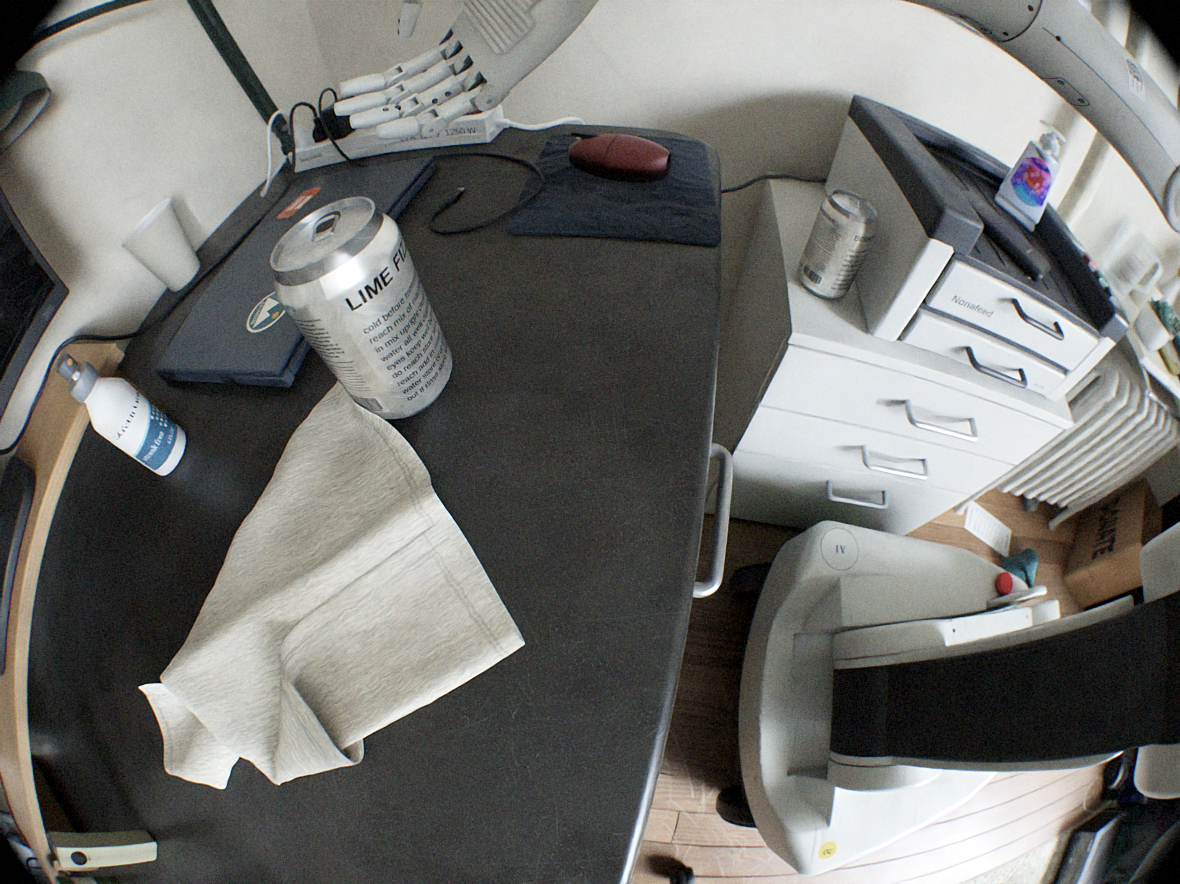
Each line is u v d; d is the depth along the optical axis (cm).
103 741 13.1
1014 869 38.1
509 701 18.1
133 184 25.9
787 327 44.3
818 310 43.8
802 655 56.5
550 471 23.3
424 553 20.9
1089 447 54.8
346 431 24.7
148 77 18.0
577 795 15.9
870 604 51.9
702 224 32.6
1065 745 13.0
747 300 71.7
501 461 23.7
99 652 16.7
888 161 33.8
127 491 23.5
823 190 57.1
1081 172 26.7
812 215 53.1
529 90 55.9
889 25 29.9
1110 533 65.3
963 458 52.7
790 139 54.6
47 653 15.0
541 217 33.5
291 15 34.1
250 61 33.4
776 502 81.2
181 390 28.0
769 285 55.5
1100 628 14.1
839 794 40.1
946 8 7.7
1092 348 26.8
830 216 35.7
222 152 38.7
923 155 30.3
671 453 23.6
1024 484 76.8
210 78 28.5
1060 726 14.4
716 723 77.6
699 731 77.1
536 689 18.3
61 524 21.8
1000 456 49.1
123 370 30.8
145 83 18.2
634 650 19.1
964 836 52.3
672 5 38.7
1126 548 54.2
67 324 22.9
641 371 26.1
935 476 59.2
